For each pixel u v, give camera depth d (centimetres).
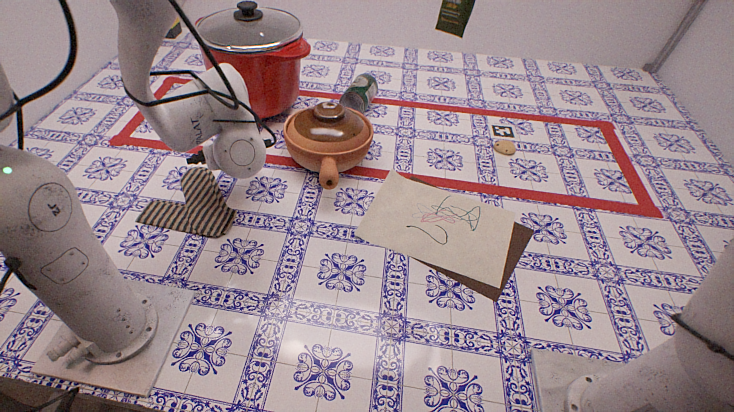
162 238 70.9
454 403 52.3
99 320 48.4
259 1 122.1
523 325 60.0
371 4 116.8
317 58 118.7
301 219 74.2
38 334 58.3
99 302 46.6
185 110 48.7
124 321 51.9
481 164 85.7
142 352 55.6
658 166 86.0
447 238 71.3
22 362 55.4
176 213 74.4
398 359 56.3
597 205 77.6
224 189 79.5
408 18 117.9
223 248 69.4
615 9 106.5
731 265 25.7
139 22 38.2
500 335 58.9
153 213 74.3
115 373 53.6
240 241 70.5
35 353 56.3
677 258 68.9
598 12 107.7
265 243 70.3
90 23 106.9
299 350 57.1
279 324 59.8
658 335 59.1
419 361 56.1
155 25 38.4
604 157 87.9
